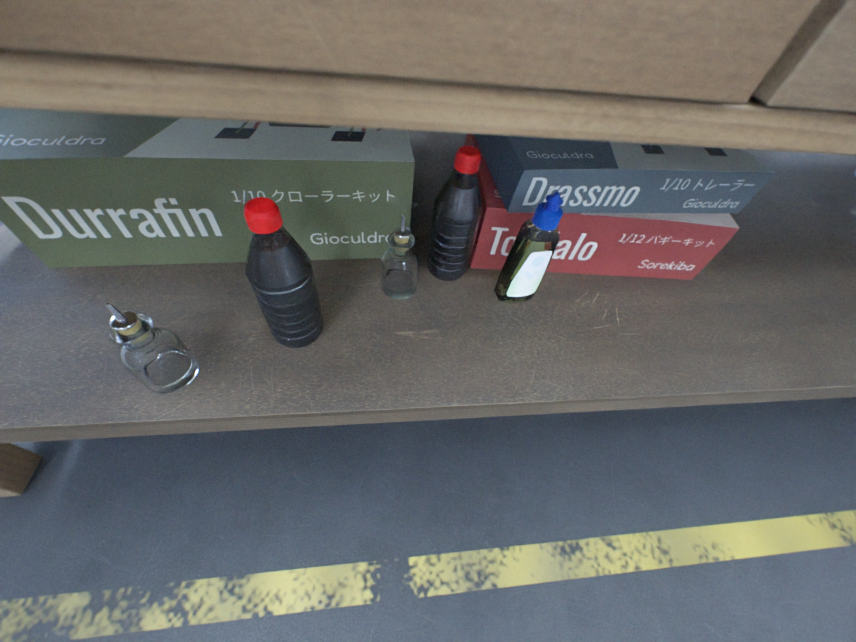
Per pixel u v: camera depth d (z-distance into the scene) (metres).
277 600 0.504
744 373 0.518
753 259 0.690
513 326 0.530
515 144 0.483
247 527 0.553
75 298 0.485
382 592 0.520
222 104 0.156
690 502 0.641
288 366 0.454
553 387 0.473
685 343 0.542
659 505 0.632
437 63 0.146
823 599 0.569
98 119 0.454
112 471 0.582
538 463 0.657
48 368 0.422
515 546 0.572
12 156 0.397
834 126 0.192
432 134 0.876
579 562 0.567
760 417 0.763
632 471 0.665
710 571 0.577
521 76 0.153
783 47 0.153
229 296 0.513
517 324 0.533
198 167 0.431
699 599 0.553
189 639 0.471
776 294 0.633
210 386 0.428
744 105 0.179
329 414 0.428
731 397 0.527
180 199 0.458
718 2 0.139
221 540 0.540
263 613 0.494
